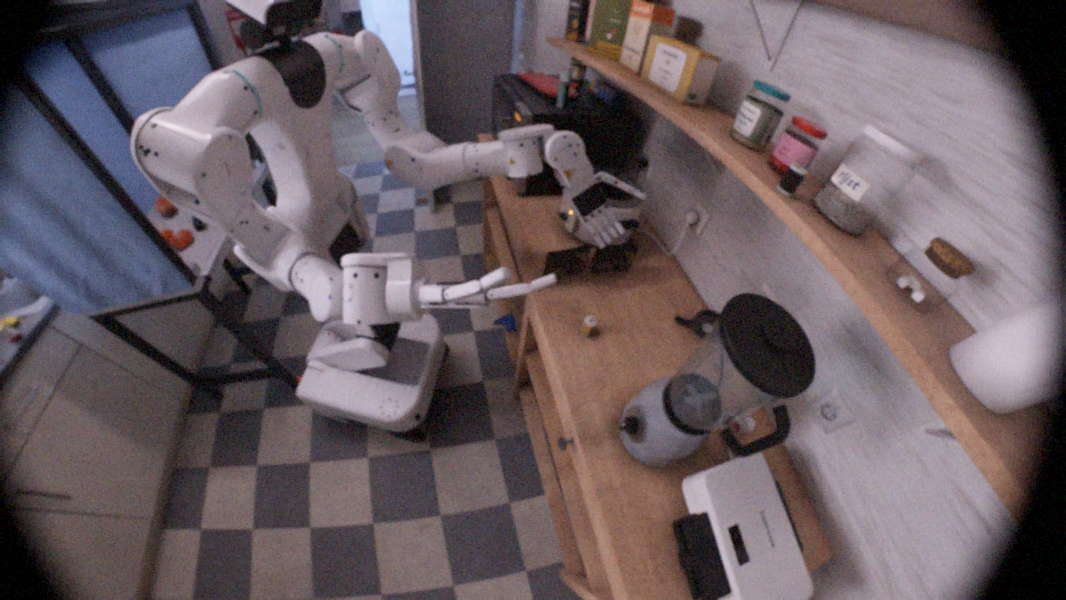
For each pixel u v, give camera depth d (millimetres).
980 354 179
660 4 718
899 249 338
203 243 904
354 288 399
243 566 914
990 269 226
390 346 1071
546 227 988
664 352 736
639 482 548
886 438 365
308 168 528
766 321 319
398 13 3246
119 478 770
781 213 370
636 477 554
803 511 489
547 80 1019
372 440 1367
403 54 3704
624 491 537
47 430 565
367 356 1040
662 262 933
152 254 637
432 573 1037
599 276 875
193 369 1390
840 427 452
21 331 549
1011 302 207
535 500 1265
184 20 721
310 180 548
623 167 1065
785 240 563
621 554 463
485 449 1397
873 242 340
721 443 595
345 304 407
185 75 855
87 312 676
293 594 892
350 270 401
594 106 944
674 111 542
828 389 485
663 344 750
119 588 625
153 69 785
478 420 1482
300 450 1283
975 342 188
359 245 837
